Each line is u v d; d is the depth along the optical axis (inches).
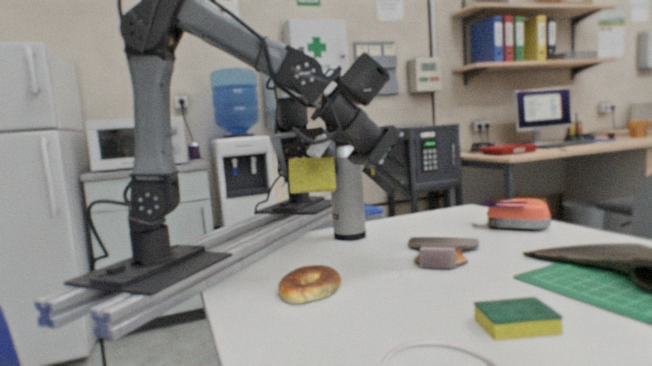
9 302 72.71
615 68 146.54
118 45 97.11
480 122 128.53
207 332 86.15
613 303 21.75
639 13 147.68
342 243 36.88
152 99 26.09
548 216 35.64
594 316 20.77
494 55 117.83
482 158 105.06
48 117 72.20
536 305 20.28
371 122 27.73
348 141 28.03
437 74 119.51
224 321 23.24
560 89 126.68
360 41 115.90
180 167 86.36
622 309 21.06
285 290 25.11
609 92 146.63
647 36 145.87
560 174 136.12
